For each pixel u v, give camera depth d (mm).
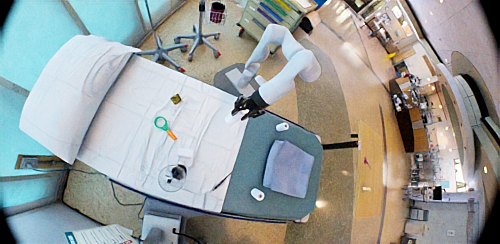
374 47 5743
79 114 356
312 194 798
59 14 312
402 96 3725
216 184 607
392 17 5858
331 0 4911
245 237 1134
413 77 3695
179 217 808
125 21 861
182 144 598
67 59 333
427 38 4747
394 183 2779
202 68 1446
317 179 843
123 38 944
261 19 1396
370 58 4425
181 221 835
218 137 672
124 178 457
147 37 1273
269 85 405
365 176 755
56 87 293
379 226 2060
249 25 1551
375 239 1916
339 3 5524
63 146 301
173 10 1459
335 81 2468
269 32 514
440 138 3988
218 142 666
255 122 776
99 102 449
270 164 706
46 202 427
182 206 624
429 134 4519
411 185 3588
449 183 2881
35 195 340
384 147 2845
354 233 1695
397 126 3922
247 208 629
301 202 752
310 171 761
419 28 4823
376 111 3109
